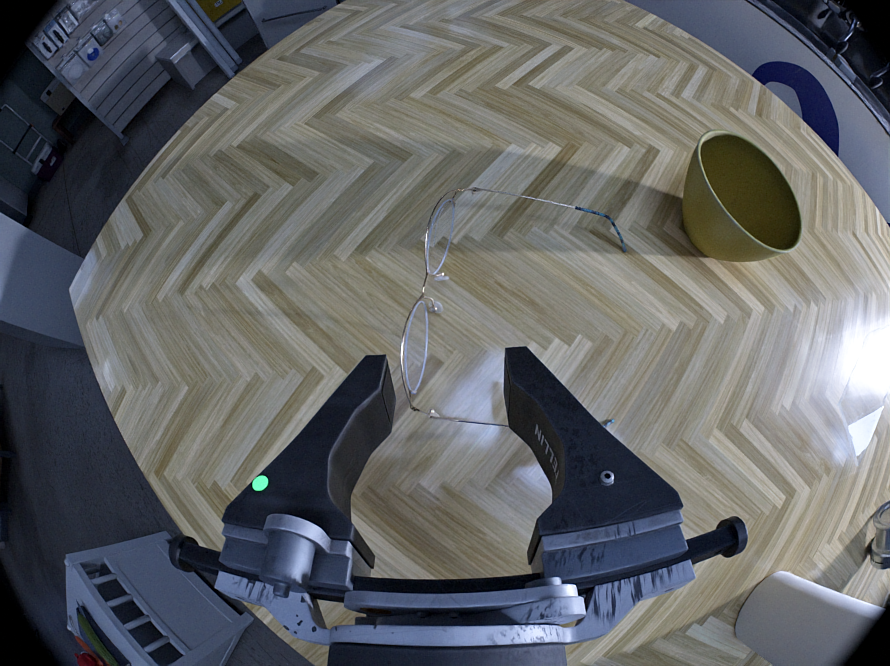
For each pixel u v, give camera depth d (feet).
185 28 3.944
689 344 0.701
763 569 0.538
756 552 0.556
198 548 0.253
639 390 0.690
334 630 0.182
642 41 0.965
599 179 0.810
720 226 0.563
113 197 4.246
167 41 4.016
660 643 0.532
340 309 0.777
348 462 0.373
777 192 0.575
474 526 0.654
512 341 0.734
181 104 4.627
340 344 0.759
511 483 0.669
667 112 0.861
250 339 0.779
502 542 0.641
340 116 0.924
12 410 3.535
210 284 0.826
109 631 1.179
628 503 0.260
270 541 0.221
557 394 0.382
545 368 0.419
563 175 0.818
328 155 0.887
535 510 0.652
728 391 0.667
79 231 4.226
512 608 0.180
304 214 0.846
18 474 3.164
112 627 1.196
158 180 0.964
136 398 0.771
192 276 0.839
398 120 0.898
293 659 2.486
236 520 0.262
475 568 0.631
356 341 0.758
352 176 0.861
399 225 0.814
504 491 0.666
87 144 5.166
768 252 0.513
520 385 0.399
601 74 0.911
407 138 0.878
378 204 0.833
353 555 0.261
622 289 0.742
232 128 0.973
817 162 0.801
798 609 0.336
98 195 4.374
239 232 0.855
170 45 4.000
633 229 0.773
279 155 0.908
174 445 0.732
